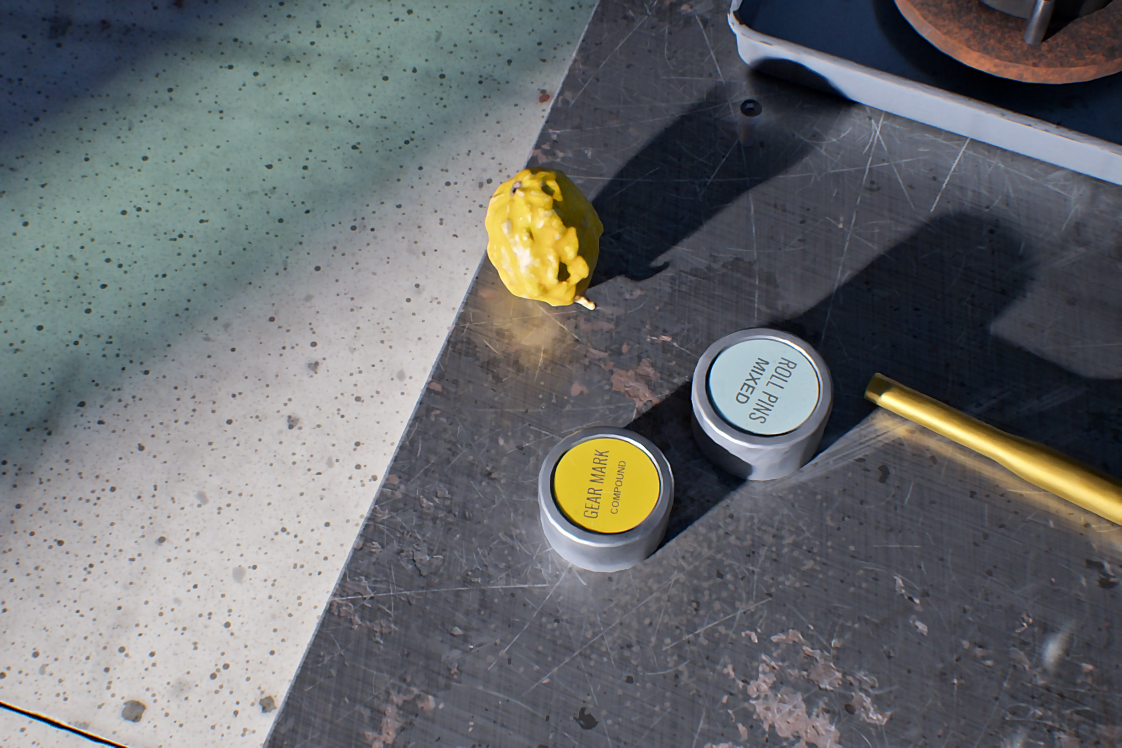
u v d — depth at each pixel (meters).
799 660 0.982
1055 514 1.022
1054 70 1.114
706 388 1.018
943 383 1.063
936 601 0.998
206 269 2.140
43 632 1.923
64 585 1.949
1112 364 1.068
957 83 1.165
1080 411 1.053
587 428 1.012
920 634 0.989
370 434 2.033
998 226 1.116
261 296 2.121
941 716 0.966
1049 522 1.020
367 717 0.969
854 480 1.034
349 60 2.287
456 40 2.301
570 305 1.091
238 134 2.234
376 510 1.027
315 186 2.195
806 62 1.141
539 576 1.007
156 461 2.019
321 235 2.161
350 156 2.216
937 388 1.062
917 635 0.988
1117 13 1.133
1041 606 0.996
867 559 1.010
